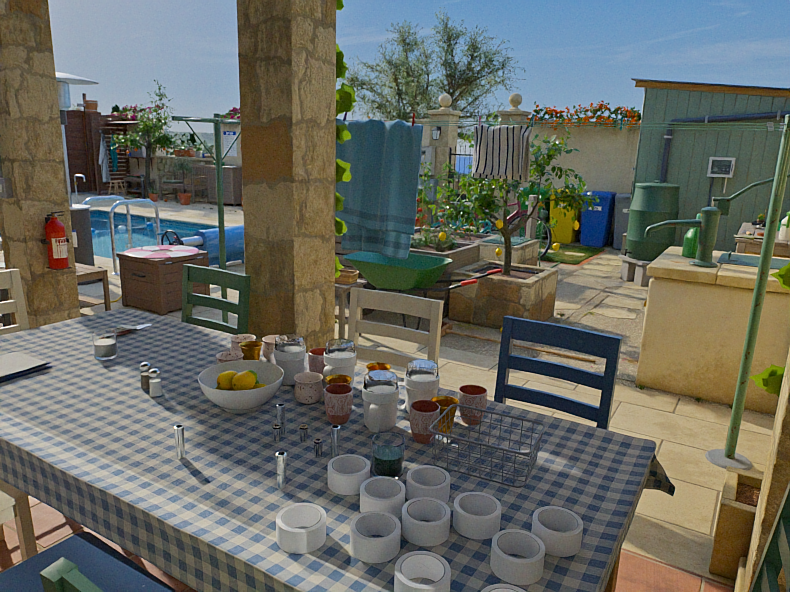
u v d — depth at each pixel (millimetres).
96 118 16492
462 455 1584
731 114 6863
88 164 16513
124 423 1701
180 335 2470
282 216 2614
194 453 1551
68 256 3980
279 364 1969
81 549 1625
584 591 1100
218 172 4611
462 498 1306
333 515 1312
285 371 1967
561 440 1682
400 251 3533
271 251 2688
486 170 3848
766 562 1275
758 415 3693
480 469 1518
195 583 1256
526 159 3747
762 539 1863
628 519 1396
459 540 1242
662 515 2646
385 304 2474
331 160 2744
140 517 1309
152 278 5323
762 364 3682
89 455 1525
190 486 1404
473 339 4982
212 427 1694
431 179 11530
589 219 9811
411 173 3403
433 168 11638
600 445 1660
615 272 7900
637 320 5696
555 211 10066
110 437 1620
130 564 1574
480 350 4710
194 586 1261
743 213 6994
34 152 3696
